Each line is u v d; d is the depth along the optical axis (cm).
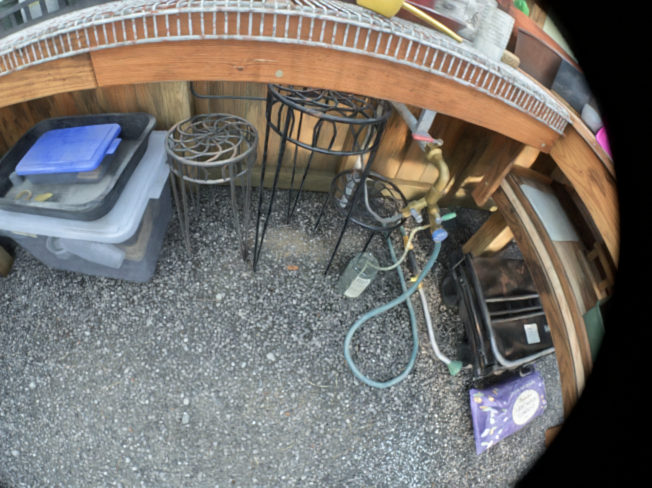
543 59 27.2
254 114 94.2
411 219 113.7
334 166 112.0
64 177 68.8
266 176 112.4
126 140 79.7
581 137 22.2
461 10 34.3
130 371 69.9
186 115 85.3
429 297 89.7
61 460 48.4
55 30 21.8
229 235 103.2
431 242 105.9
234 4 22.2
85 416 59.2
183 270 92.6
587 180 22.3
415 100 29.0
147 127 69.7
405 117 60.5
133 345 75.0
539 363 67.9
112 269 90.2
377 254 101.2
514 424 47.7
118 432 58.1
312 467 55.9
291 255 98.8
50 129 77.2
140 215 64.2
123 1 29.0
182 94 79.0
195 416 64.1
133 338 76.4
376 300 89.1
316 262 97.2
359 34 23.6
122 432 58.5
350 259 99.3
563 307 28.0
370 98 48.5
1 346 66.3
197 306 84.1
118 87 83.5
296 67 27.5
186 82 75.8
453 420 61.4
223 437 61.1
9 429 49.3
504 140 89.0
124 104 89.4
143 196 69.5
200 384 69.7
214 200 113.1
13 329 71.2
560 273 30.0
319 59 26.5
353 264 80.1
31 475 41.7
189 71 28.0
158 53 26.0
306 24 23.3
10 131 92.3
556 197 47.1
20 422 52.2
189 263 94.3
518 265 75.4
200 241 100.2
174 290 87.3
